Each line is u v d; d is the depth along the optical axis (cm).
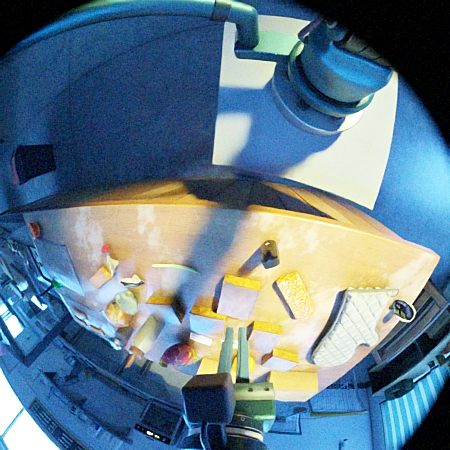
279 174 25.6
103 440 126.0
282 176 25.6
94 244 44.1
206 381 7.7
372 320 23.1
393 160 50.7
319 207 40.7
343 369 36.8
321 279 26.9
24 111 113.0
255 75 17.1
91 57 68.5
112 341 54.1
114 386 207.4
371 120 13.0
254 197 46.2
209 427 7.3
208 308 40.6
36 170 123.9
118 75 78.4
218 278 35.2
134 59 68.6
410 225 61.3
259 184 73.7
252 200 42.6
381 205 68.9
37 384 180.0
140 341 41.8
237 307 33.6
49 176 158.0
